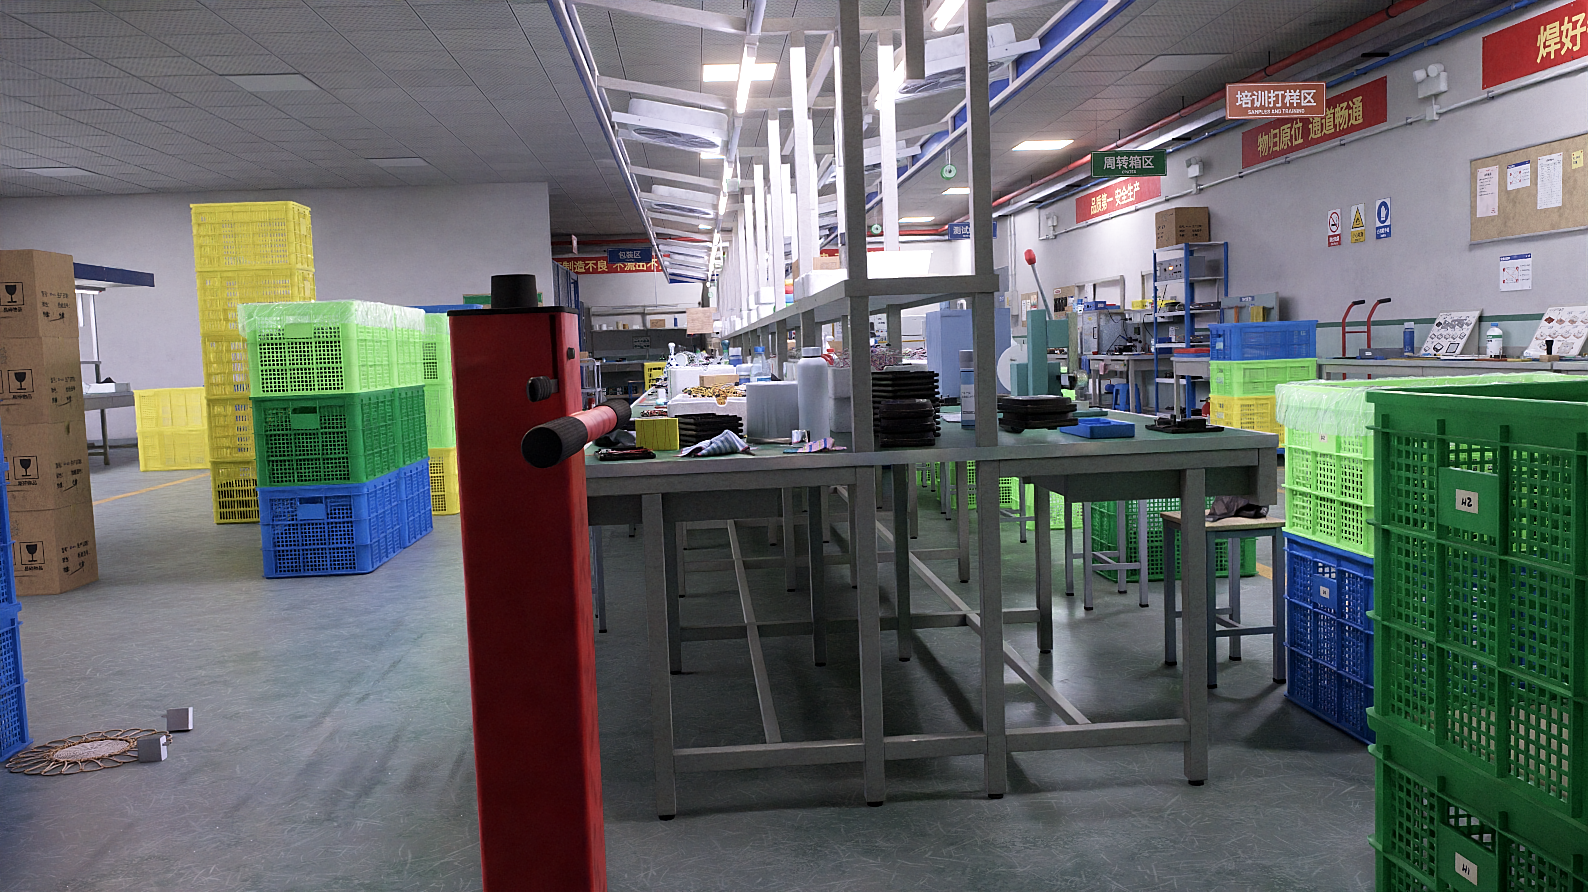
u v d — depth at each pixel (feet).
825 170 21.880
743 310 28.051
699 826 8.583
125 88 32.292
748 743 10.344
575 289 64.428
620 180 53.281
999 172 55.330
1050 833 8.230
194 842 8.628
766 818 8.683
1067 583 15.696
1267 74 33.040
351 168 47.121
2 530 10.708
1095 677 11.935
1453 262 27.087
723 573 18.206
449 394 26.116
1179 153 41.954
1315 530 10.329
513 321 2.410
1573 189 23.234
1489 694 4.785
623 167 21.658
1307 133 33.199
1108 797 8.830
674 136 18.944
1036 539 12.854
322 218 52.127
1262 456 8.825
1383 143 29.611
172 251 51.773
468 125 39.329
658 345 78.296
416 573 19.193
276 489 19.026
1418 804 5.314
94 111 34.985
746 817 8.715
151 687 12.892
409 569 19.585
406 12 26.275
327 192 52.063
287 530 19.120
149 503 30.730
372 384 19.970
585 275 77.632
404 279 52.565
